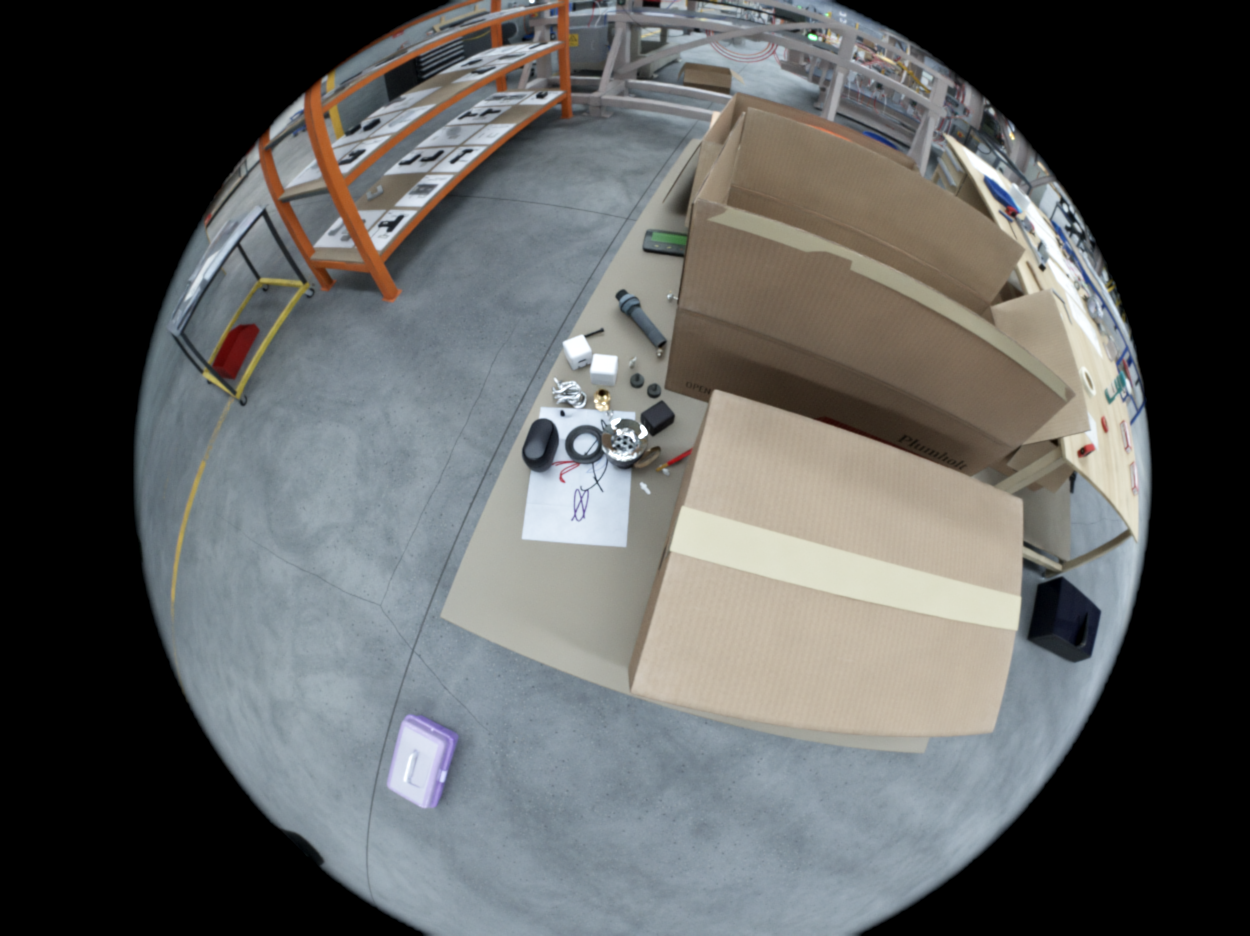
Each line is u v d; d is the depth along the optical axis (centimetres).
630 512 71.9
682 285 56.0
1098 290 121.4
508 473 73.3
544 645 64.0
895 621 41.8
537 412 77.5
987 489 47.7
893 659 40.3
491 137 200.2
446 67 247.2
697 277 52.8
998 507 46.8
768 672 39.9
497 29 165.8
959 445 60.5
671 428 77.3
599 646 64.4
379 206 176.9
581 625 65.4
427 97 143.3
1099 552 103.6
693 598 42.4
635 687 39.1
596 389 79.5
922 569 43.8
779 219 74.0
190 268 140.6
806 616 42.0
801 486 46.8
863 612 42.1
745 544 44.3
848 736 59.5
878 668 40.0
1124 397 84.6
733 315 56.4
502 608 65.6
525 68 233.7
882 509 46.3
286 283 179.1
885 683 39.4
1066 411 45.4
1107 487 73.2
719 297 54.5
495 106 221.6
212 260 99.5
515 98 224.7
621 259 91.5
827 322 51.3
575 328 84.2
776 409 49.9
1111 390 80.9
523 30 372.5
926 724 37.3
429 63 221.0
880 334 49.3
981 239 55.5
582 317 85.2
